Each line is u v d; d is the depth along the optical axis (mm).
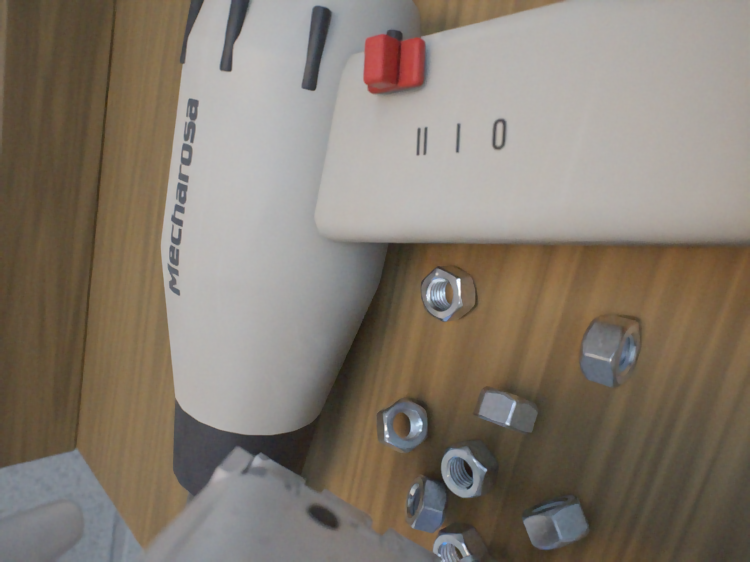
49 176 418
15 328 436
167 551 65
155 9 370
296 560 69
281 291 179
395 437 209
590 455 177
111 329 441
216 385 196
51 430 484
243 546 66
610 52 111
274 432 208
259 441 207
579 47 115
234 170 170
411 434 217
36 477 529
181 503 369
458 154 137
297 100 163
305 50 160
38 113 400
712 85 99
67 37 397
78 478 559
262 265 176
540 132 122
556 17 119
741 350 148
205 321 187
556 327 183
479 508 207
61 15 390
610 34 111
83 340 478
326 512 90
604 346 153
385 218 155
